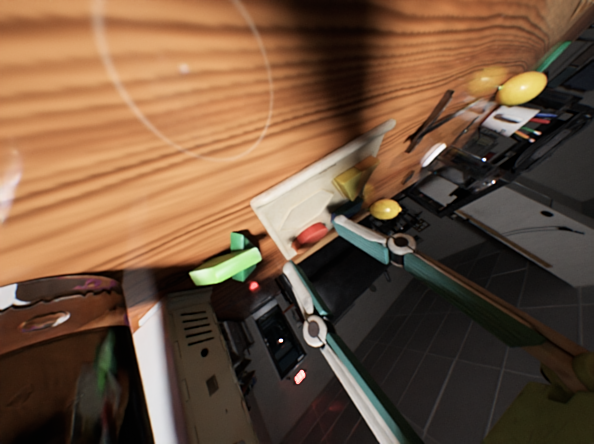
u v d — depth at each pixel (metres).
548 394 0.055
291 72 0.075
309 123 0.104
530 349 0.059
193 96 0.061
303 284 0.117
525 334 0.056
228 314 3.239
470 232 5.045
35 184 0.053
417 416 2.063
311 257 0.549
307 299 0.107
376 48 0.093
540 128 0.822
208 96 0.063
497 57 0.214
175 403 0.109
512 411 0.062
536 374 1.615
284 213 0.153
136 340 0.143
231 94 0.067
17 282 0.069
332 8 0.067
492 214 2.380
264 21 0.058
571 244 1.922
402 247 0.097
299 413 3.933
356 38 0.082
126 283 0.108
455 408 1.856
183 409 0.106
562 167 3.269
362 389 0.068
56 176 0.054
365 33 0.083
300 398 4.096
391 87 0.127
